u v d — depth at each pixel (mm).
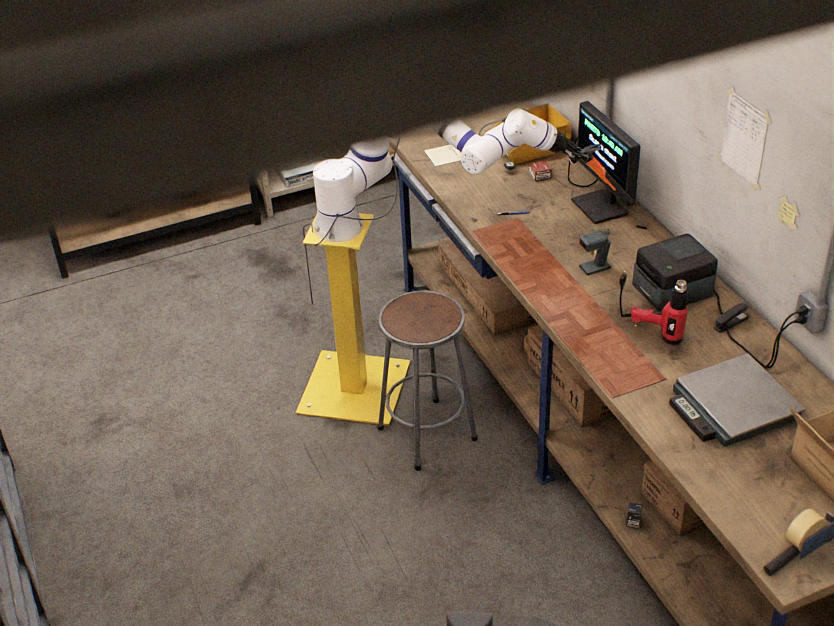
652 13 990
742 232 4211
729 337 4149
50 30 851
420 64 930
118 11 872
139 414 5282
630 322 4236
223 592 4488
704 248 4294
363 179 4678
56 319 5845
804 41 3605
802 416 3827
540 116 5271
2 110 854
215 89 891
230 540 4688
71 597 4500
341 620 4365
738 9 1006
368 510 4781
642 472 4543
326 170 4614
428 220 6387
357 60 922
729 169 4174
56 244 5982
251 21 894
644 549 4250
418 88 920
